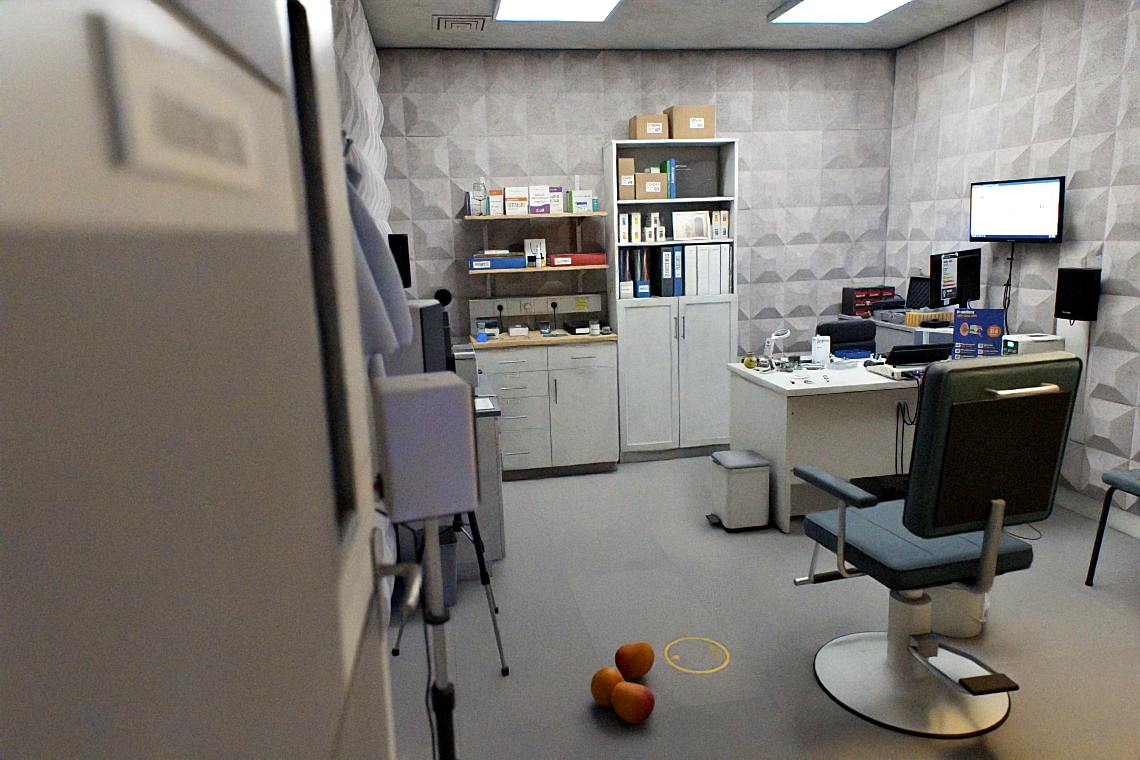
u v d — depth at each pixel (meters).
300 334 0.671
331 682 0.717
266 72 0.612
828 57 5.018
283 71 0.674
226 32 0.510
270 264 0.582
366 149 3.346
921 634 2.436
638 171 4.893
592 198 4.687
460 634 2.914
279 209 0.650
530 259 4.658
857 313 5.182
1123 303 3.542
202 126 0.453
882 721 2.313
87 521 0.288
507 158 4.741
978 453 2.042
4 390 0.243
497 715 2.419
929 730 2.267
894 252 5.191
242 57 0.545
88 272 0.301
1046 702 2.406
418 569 1.079
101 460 0.301
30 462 0.254
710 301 4.844
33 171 0.279
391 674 2.668
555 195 4.729
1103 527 3.088
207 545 0.411
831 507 3.932
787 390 3.566
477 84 4.648
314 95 0.855
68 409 0.279
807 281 5.280
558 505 4.248
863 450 3.789
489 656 2.755
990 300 4.334
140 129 0.364
